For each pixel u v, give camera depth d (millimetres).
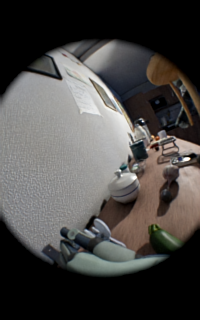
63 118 267
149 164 407
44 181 163
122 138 747
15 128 127
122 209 209
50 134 210
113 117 765
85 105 418
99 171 337
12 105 118
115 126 707
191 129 1444
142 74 1581
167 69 90
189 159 206
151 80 134
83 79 544
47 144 196
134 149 526
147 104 1868
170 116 2040
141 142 506
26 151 145
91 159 322
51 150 202
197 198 95
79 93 410
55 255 94
